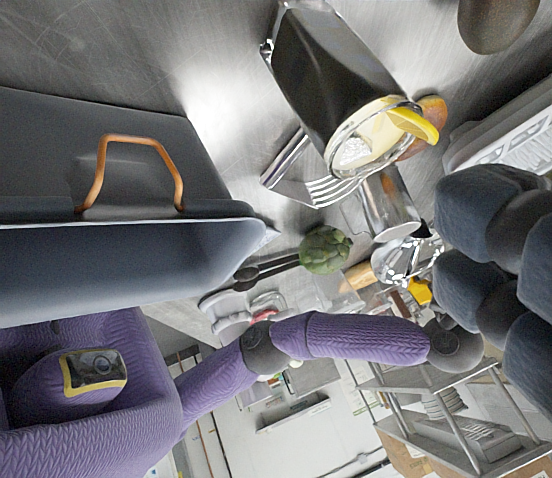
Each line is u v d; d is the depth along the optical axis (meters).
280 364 0.538
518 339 0.054
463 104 0.485
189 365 4.958
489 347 4.788
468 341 0.379
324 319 0.500
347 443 4.427
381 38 0.322
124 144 0.250
